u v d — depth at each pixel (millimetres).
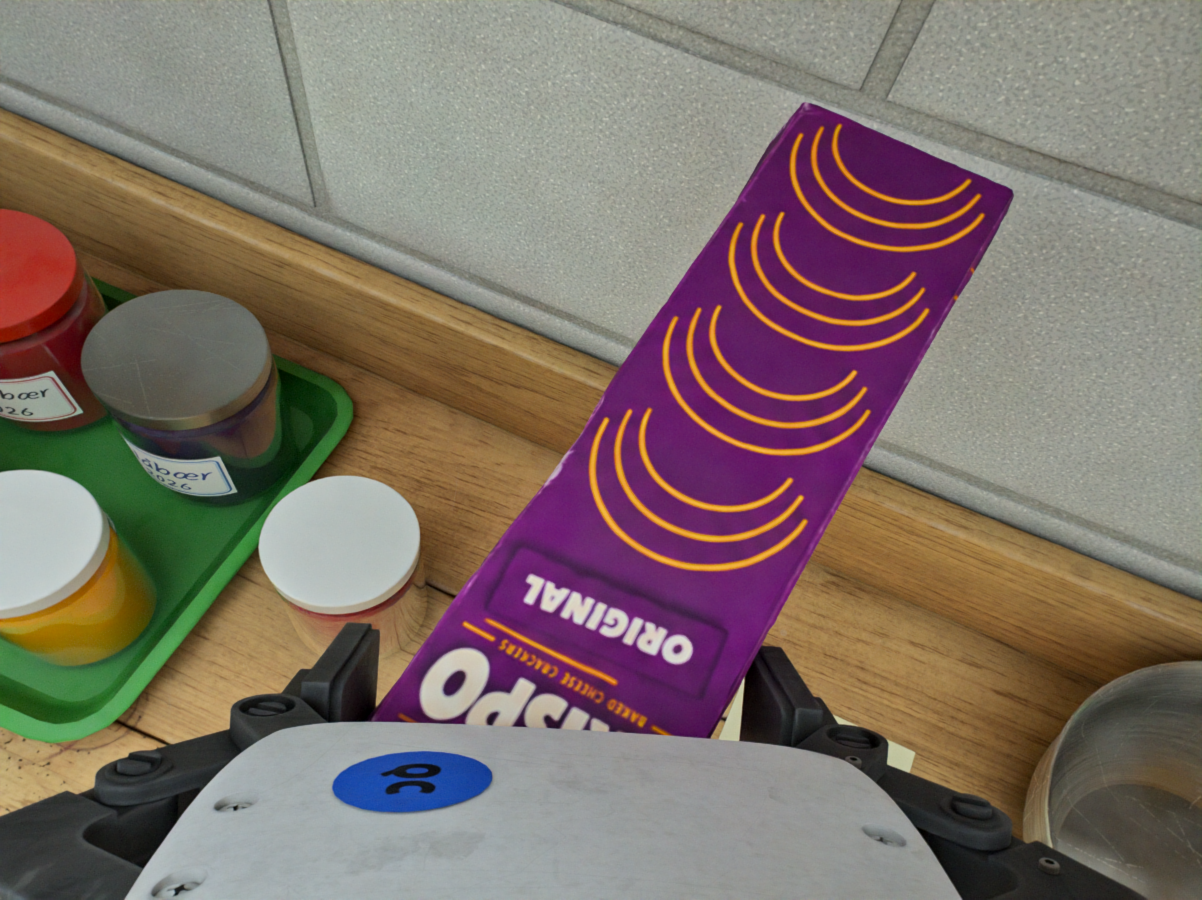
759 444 233
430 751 146
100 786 161
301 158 533
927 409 489
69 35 530
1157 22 306
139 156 597
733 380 240
